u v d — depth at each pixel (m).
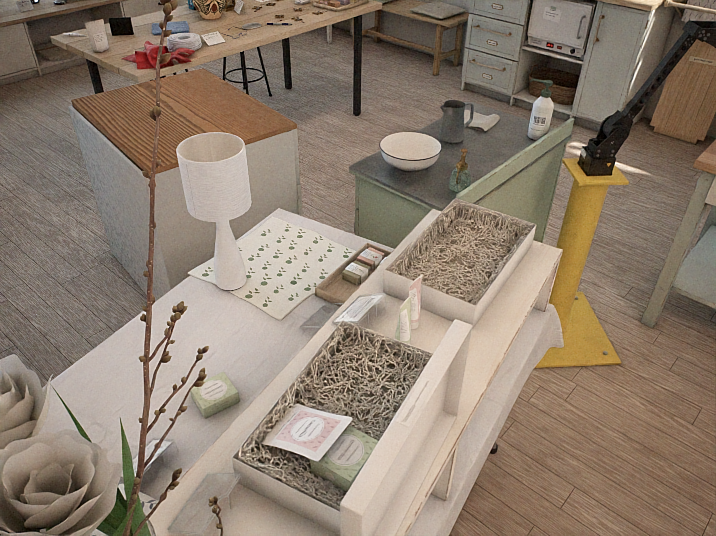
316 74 4.933
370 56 5.292
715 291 2.476
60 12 4.703
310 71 4.984
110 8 5.171
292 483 0.910
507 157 2.181
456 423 1.087
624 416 2.244
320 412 1.006
